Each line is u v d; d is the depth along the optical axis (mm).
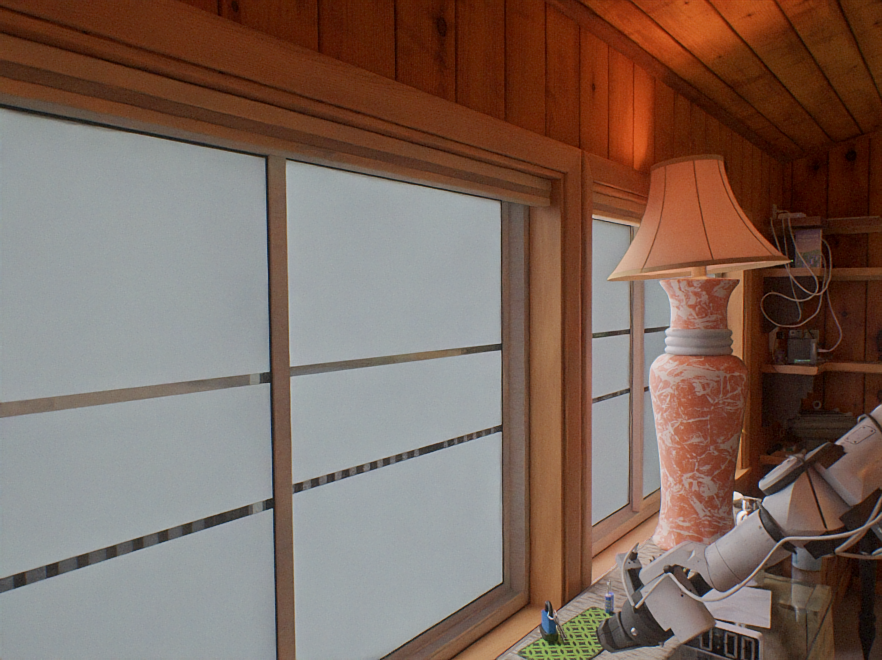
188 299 1014
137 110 859
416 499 1508
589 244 1806
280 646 1162
